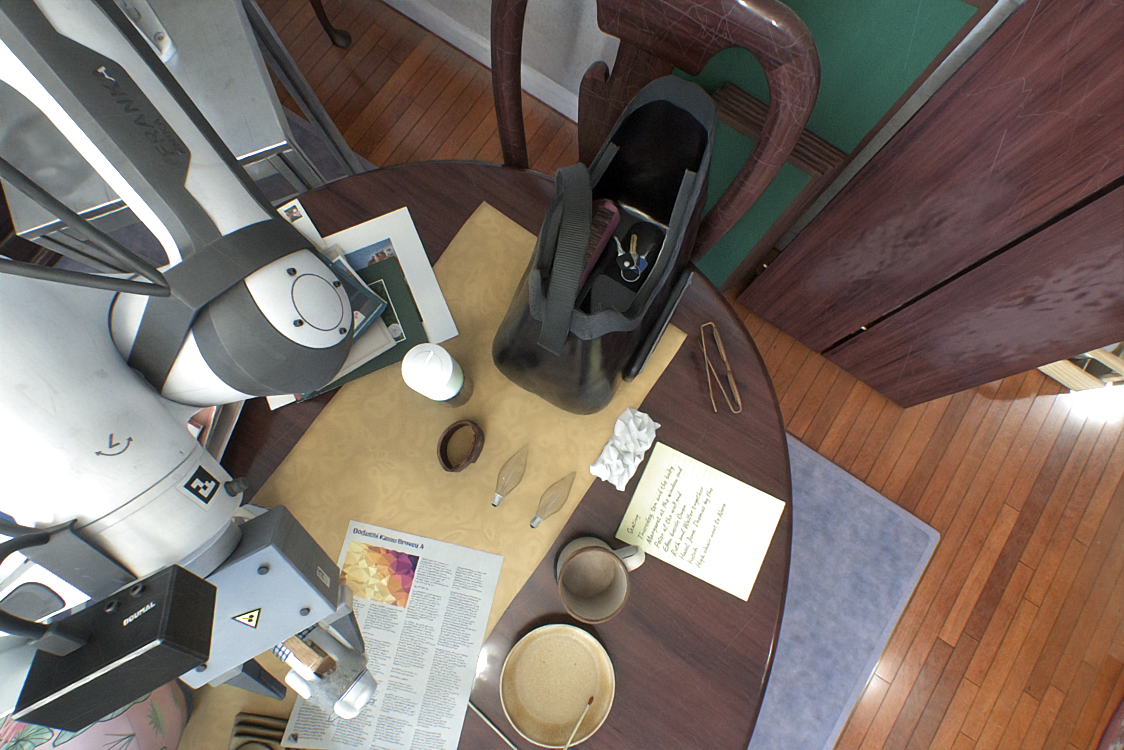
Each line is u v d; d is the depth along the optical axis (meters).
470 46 1.562
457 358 0.680
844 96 0.916
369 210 0.709
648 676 0.630
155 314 0.249
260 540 0.317
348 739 0.603
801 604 1.379
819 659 1.359
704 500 0.661
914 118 0.834
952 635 1.391
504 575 0.639
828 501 1.425
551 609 0.638
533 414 0.673
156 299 0.242
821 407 1.475
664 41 0.514
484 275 0.699
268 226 0.274
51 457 0.235
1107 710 1.377
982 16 0.727
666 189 0.650
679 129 0.535
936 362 1.251
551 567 0.646
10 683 0.336
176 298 0.237
